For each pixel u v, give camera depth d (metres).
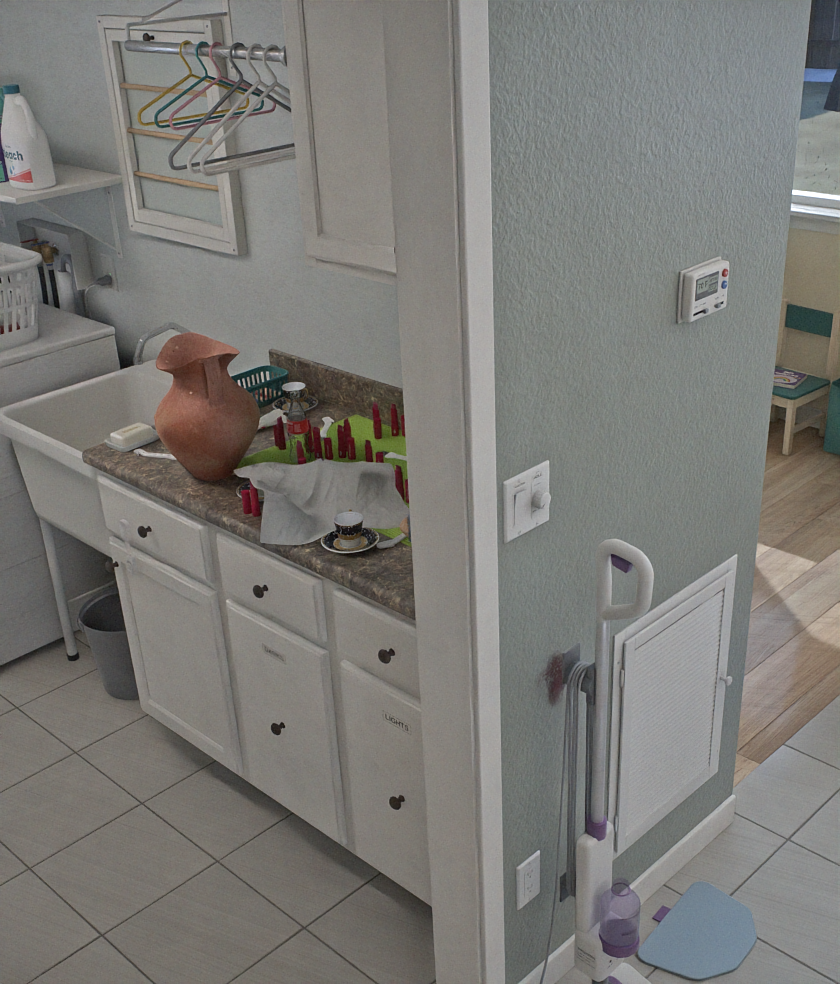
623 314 2.058
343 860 3.014
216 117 2.737
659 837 2.817
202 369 2.689
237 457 2.813
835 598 4.009
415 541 2.034
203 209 3.365
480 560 1.964
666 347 2.185
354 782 2.715
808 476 4.844
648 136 1.953
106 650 3.572
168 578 2.984
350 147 2.412
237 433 2.740
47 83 3.700
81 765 3.402
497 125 1.698
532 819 2.373
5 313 3.541
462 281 1.739
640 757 2.590
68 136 3.728
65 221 3.933
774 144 2.230
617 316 2.047
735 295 2.300
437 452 1.909
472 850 2.263
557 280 1.902
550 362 1.955
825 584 4.092
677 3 1.899
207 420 2.706
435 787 2.272
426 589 2.062
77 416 3.654
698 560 2.527
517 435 1.953
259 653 2.802
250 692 2.904
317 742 2.766
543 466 2.021
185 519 2.823
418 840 2.615
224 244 3.309
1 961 2.772
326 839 3.085
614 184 1.929
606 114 1.860
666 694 2.589
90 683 3.767
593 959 2.414
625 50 1.845
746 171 2.192
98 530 3.324
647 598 2.001
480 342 1.796
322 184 2.511
